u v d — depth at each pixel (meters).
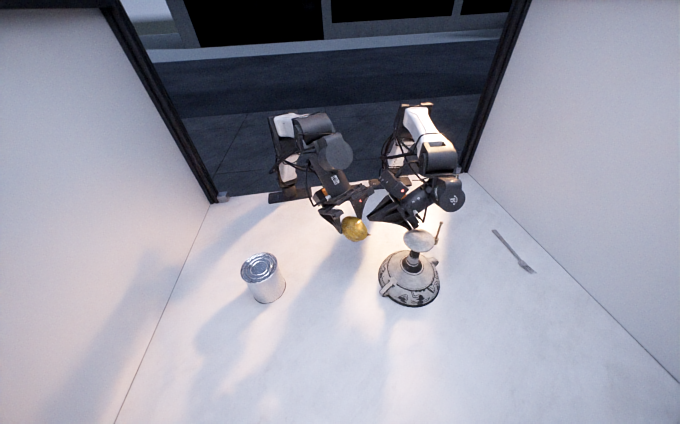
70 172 0.479
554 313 0.633
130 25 0.646
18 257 0.382
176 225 0.794
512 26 0.762
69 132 0.487
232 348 0.601
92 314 0.486
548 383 0.521
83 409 0.447
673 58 0.461
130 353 0.561
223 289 0.729
